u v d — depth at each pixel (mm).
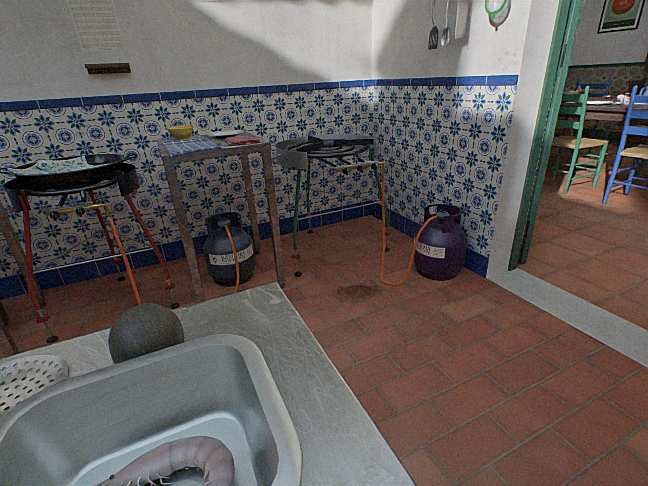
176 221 2399
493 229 1937
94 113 1992
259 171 2522
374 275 2157
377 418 1261
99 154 1868
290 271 2254
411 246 2491
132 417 271
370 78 2642
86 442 260
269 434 215
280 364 348
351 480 245
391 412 1280
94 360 367
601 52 5370
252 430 263
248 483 246
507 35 1625
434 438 1181
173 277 2260
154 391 273
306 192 2555
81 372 352
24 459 226
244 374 271
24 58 1795
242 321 414
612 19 5152
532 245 2412
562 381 1367
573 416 1229
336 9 2360
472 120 1895
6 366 351
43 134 1928
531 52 1599
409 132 2382
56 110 1915
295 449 200
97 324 1848
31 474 227
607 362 1442
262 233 2705
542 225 2704
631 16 4952
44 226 2083
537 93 1708
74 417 253
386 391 1366
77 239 2182
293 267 2300
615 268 2092
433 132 2178
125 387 263
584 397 1297
